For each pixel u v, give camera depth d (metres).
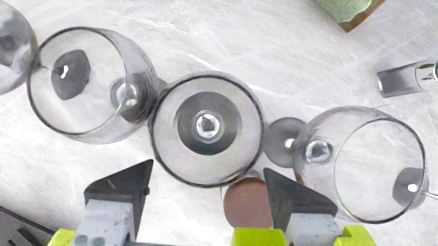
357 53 0.347
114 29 0.355
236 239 0.103
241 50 0.351
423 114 0.346
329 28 0.348
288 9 0.349
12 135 0.361
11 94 0.360
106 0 0.354
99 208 0.118
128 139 0.357
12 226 0.326
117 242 0.106
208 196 0.355
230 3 0.350
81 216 0.360
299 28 0.349
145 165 0.168
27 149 0.361
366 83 0.348
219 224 0.356
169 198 0.357
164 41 0.353
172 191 0.356
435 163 0.347
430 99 0.346
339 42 0.348
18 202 0.362
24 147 0.361
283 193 0.142
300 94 0.350
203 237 0.357
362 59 0.347
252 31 0.350
